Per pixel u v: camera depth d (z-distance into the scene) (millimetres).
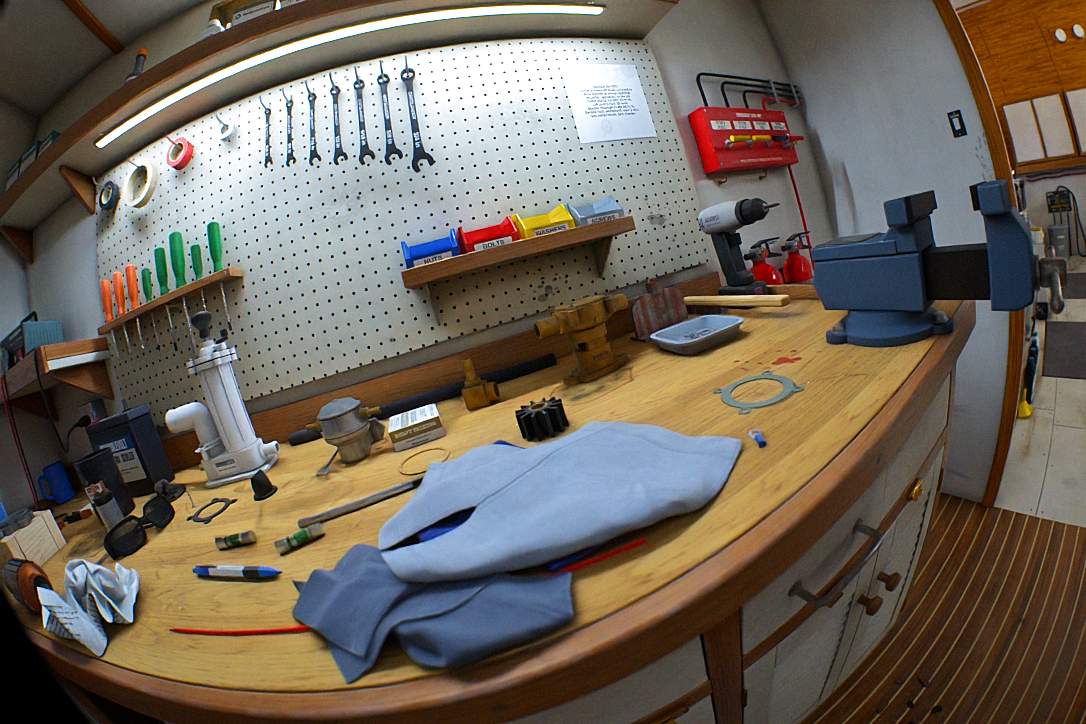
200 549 185
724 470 249
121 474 226
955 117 622
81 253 288
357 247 594
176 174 416
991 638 266
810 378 350
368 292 603
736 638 212
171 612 88
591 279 769
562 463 295
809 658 286
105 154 281
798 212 1069
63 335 247
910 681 323
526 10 614
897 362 305
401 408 592
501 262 590
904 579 417
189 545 185
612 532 196
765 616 225
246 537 213
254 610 132
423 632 127
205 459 335
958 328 309
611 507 212
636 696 176
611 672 129
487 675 115
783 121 974
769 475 228
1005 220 204
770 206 625
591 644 131
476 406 544
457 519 252
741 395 369
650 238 824
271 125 509
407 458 398
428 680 109
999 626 276
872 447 211
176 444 411
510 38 720
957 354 308
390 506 293
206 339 378
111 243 334
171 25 348
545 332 539
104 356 320
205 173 451
